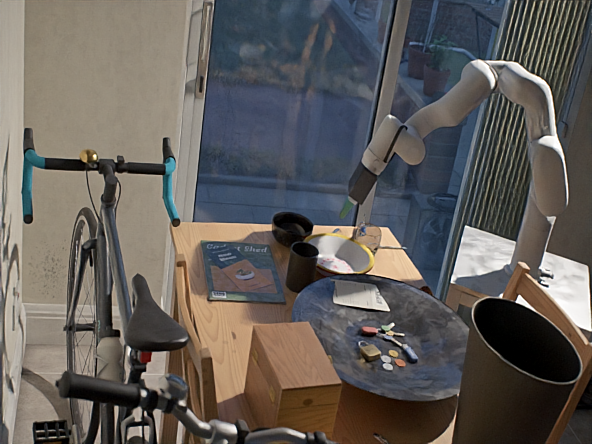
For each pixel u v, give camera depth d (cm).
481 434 159.1
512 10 290.6
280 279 221.8
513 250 267.4
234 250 229.1
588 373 191.9
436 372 189.5
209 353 161.0
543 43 296.4
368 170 236.4
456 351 196.9
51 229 287.8
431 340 201.8
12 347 266.7
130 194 289.0
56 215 286.1
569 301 244.8
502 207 326.7
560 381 161.7
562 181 230.2
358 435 173.5
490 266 254.6
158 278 305.5
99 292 222.1
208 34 283.9
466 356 163.6
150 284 305.8
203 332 194.5
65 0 257.0
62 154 277.4
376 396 186.0
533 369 169.5
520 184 322.9
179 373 251.9
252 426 169.7
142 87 274.0
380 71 310.0
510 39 296.5
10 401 255.6
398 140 233.3
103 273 223.0
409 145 233.3
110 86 271.5
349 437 172.4
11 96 227.1
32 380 286.1
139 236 296.6
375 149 235.3
